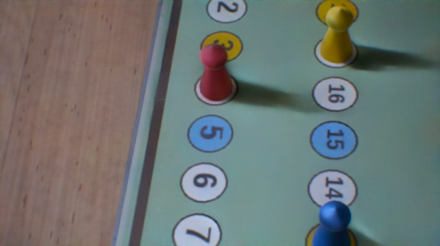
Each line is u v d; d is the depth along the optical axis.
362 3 0.388
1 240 0.328
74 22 0.394
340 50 0.363
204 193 0.332
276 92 0.360
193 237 0.321
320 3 0.390
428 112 0.350
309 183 0.332
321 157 0.339
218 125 0.351
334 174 0.334
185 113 0.356
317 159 0.339
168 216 0.327
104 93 0.368
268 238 0.319
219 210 0.327
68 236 0.327
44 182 0.343
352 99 0.356
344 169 0.336
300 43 0.376
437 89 0.357
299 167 0.337
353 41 0.375
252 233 0.321
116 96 0.367
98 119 0.360
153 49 0.378
